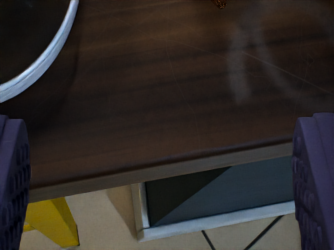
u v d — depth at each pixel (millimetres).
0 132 169
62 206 1101
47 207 980
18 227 166
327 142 166
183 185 862
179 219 1187
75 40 319
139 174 332
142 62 321
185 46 324
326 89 328
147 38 323
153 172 335
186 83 322
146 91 320
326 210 151
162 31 324
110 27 321
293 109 326
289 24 330
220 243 1365
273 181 831
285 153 361
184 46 324
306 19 331
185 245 1357
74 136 314
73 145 314
